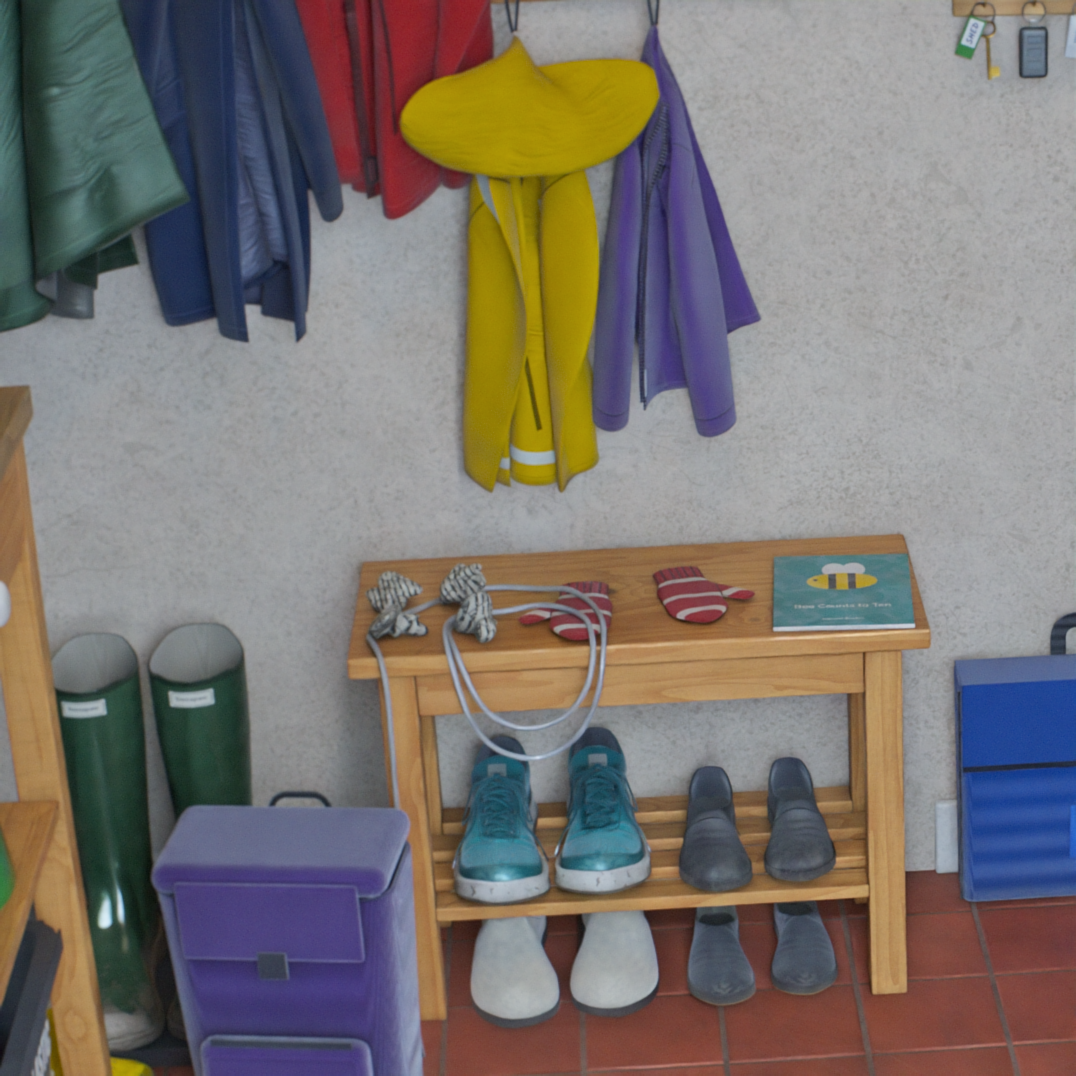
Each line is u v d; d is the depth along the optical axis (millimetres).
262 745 3479
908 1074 3241
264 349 3286
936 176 3319
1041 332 3411
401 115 3029
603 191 3271
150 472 3323
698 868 3316
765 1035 3312
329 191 3133
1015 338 3410
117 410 3288
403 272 3274
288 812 3032
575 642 3171
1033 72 3247
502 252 3179
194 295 3167
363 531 3390
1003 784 3531
